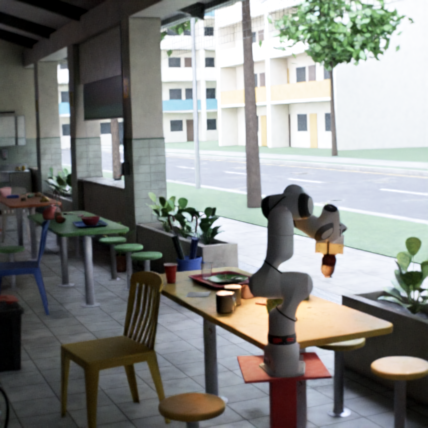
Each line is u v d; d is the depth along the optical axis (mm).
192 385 5159
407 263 5092
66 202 13219
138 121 9518
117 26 10137
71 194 13667
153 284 4577
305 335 3457
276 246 3163
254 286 3169
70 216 8393
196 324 6760
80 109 12233
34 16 13012
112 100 10672
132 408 4749
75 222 7701
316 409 4640
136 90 9472
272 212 3197
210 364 4777
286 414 3215
